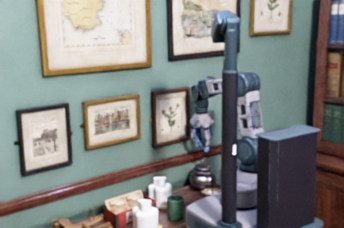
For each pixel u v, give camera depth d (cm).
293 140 145.4
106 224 166.1
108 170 199.6
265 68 254.1
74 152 188.0
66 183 188.0
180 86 217.8
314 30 275.6
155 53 205.7
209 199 177.3
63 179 186.9
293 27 263.3
